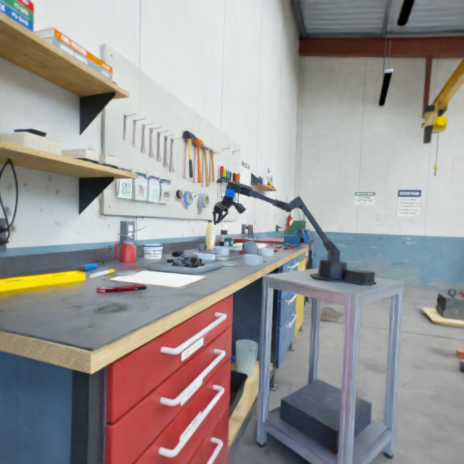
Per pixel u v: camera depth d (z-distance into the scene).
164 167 2.014
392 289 1.408
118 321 0.660
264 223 4.584
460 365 2.470
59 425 0.637
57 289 0.935
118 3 1.596
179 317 0.795
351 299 1.194
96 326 0.625
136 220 1.813
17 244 1.165
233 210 3.256
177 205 2.191
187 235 2.404
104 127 1.514
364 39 6.117
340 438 1.227
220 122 2.890
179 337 0.816
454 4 5.112
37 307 0.743
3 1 0.886
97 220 1.532
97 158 1.234
